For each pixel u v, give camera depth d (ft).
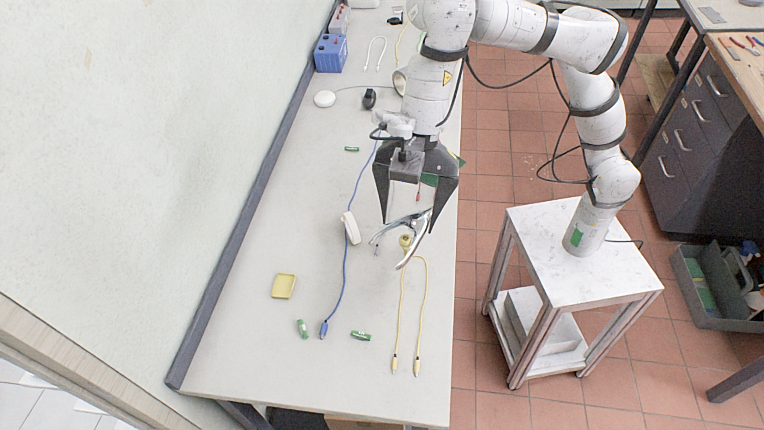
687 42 10.274
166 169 2.886
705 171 5.635
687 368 5.562
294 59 5.104
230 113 3.683
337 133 4.866
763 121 4.554
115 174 2.444
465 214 7.391
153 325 2.874
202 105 3.255
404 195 4.203
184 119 3.045
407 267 3.675
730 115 5.227
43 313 2.064
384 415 2.935
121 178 2.491
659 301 6.164
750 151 5.308
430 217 2.569
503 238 4.753
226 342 3.345
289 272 3.718
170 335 3.070
